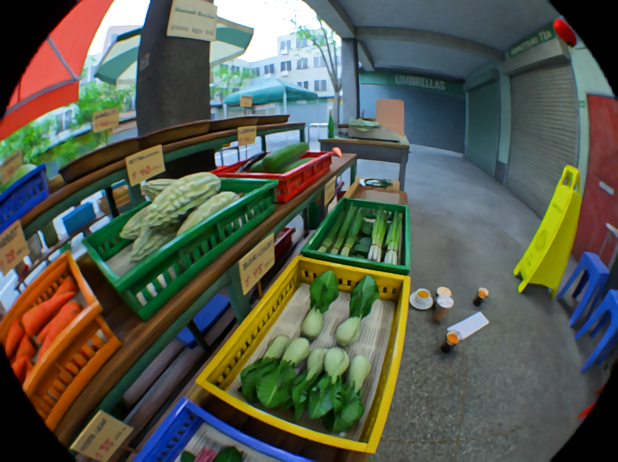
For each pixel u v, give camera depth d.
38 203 0.158
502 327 0.835
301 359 0.355
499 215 2.160
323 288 0.485
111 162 0.353
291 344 0.370
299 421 0.269
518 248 1.489
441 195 2.727
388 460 0.408
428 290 1.209
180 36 0.578
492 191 3.081
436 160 5.361
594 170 0.683
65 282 0.204
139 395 0.466
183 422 0.204
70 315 0.129
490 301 1.031
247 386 0.293
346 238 0.787
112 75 1.321
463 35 2.310
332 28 2.976
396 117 1.506
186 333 0.778
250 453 0.203
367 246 0.713
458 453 0.334
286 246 1.415
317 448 0.223
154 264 0.232
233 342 0.345
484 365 0.676
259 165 0.628
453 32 2.364
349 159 1.121
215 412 0.270
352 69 3.852
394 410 0.610
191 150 0.583
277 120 1.050
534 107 1.806
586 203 0.930
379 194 1.211
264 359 0.352
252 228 0.453
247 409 0.233
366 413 0.276
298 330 0.457
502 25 1.175
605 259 0.527
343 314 0.495
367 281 0.476
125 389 0.153
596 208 0.728
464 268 1.351
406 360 0.820
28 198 0.135
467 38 2.364
